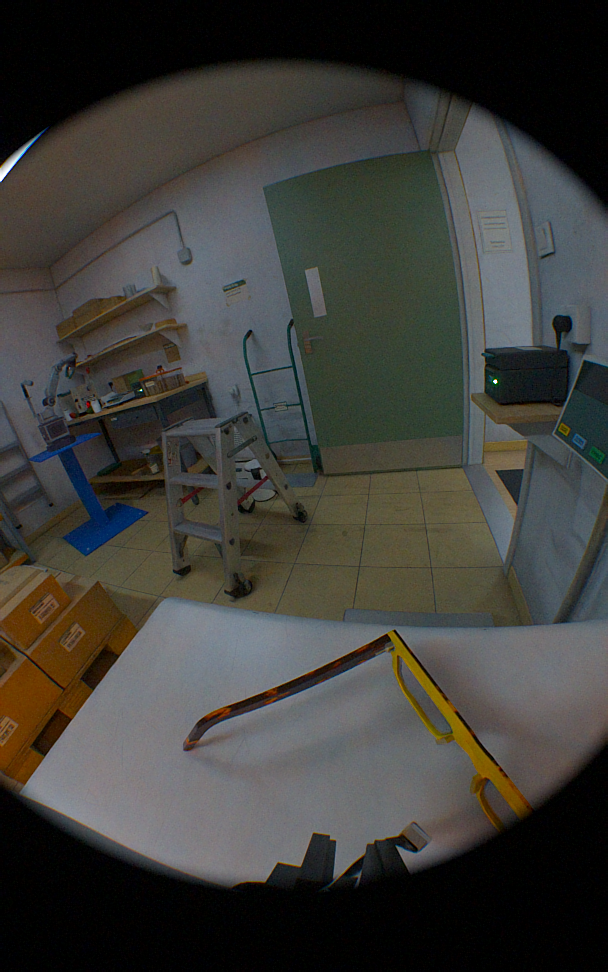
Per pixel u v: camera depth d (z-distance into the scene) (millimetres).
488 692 124
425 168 1131
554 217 417
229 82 831
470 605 1001
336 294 1631
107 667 1038
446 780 93
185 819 95
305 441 2485
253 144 1453
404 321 1600
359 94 1010
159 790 109
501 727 105
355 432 2021
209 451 1662
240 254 1899
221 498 1234
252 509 2019
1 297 1939
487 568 1129
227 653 190
